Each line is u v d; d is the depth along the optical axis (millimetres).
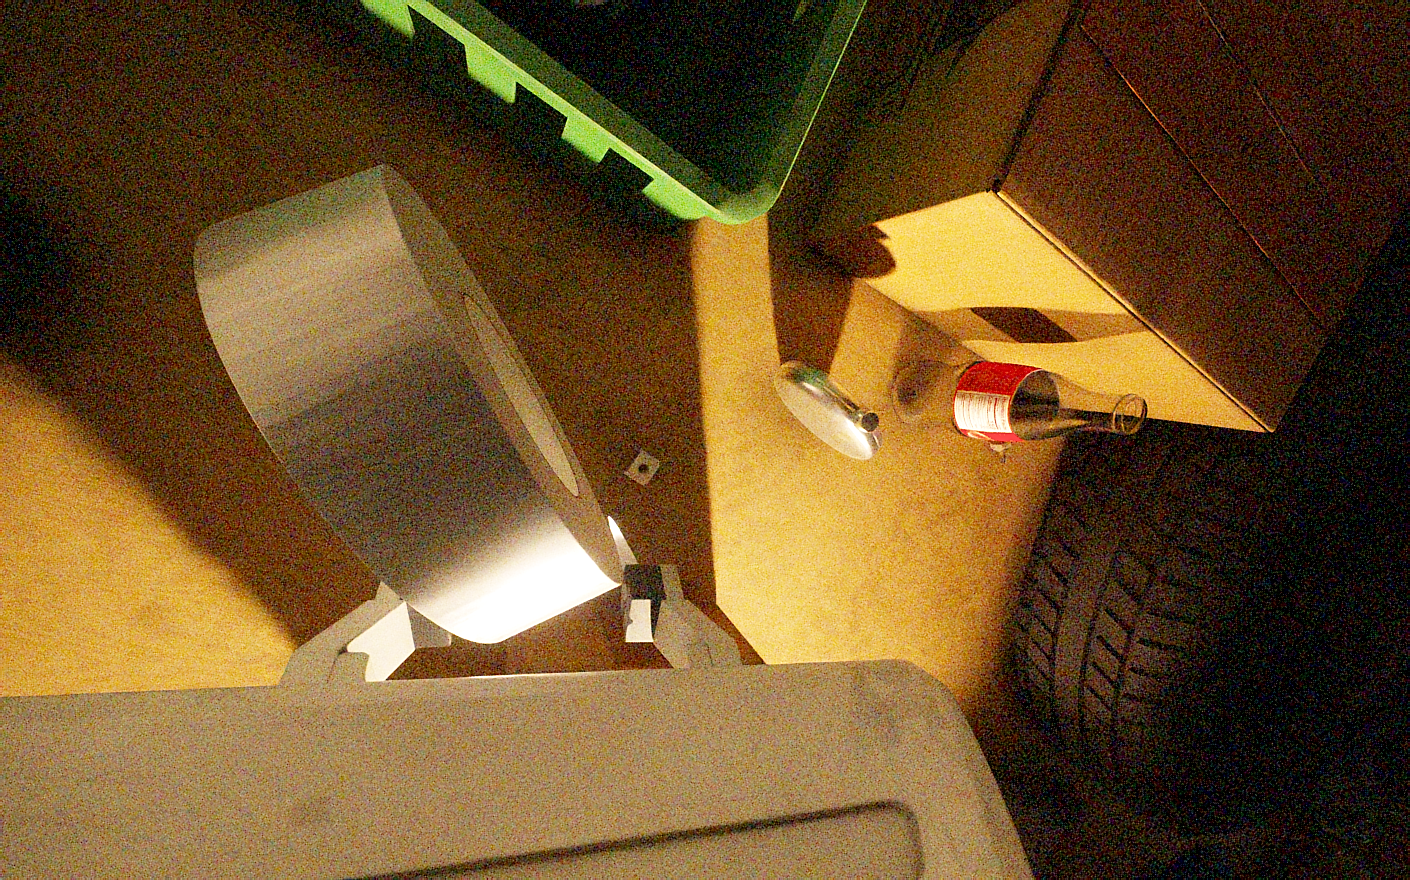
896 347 501
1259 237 351
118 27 274
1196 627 495
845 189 402
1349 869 871
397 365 97
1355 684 733
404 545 107
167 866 81
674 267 408
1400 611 726
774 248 431
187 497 345
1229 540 475
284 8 293
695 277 416
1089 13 258
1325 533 768
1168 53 281
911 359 512
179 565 354
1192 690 518
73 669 351
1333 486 483
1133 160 297
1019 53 280
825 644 586
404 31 260
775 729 125
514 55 219
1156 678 518
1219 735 566
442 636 148
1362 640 748
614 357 413
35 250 271
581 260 384
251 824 87
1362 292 524
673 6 354
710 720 122
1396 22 338
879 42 411
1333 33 321
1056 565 591
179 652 370
